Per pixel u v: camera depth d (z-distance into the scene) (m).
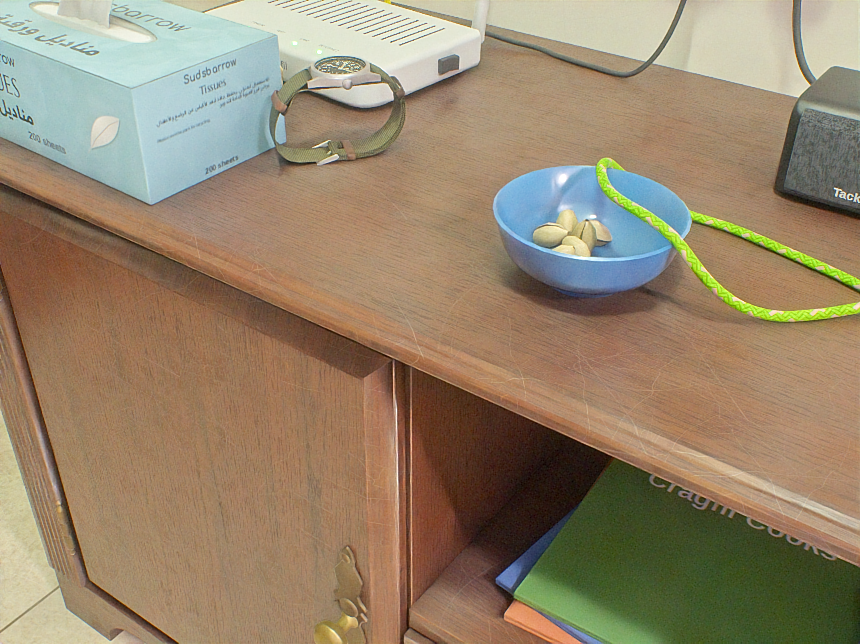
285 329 0.579
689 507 0.722
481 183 0.638
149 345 0.674
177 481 0.744
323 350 0.565
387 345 0.509
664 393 0.465
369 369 0.550
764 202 0.620
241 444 0.663
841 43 0.742
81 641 1.006
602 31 0.852
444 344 0.497
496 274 0.549
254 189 0.629
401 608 0.663
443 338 0.500
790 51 0.767
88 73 0.587
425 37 0.768
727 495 0.423
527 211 0.563
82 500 0.869
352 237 0.581
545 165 0.660
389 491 0.599
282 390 0.604
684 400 0.461
